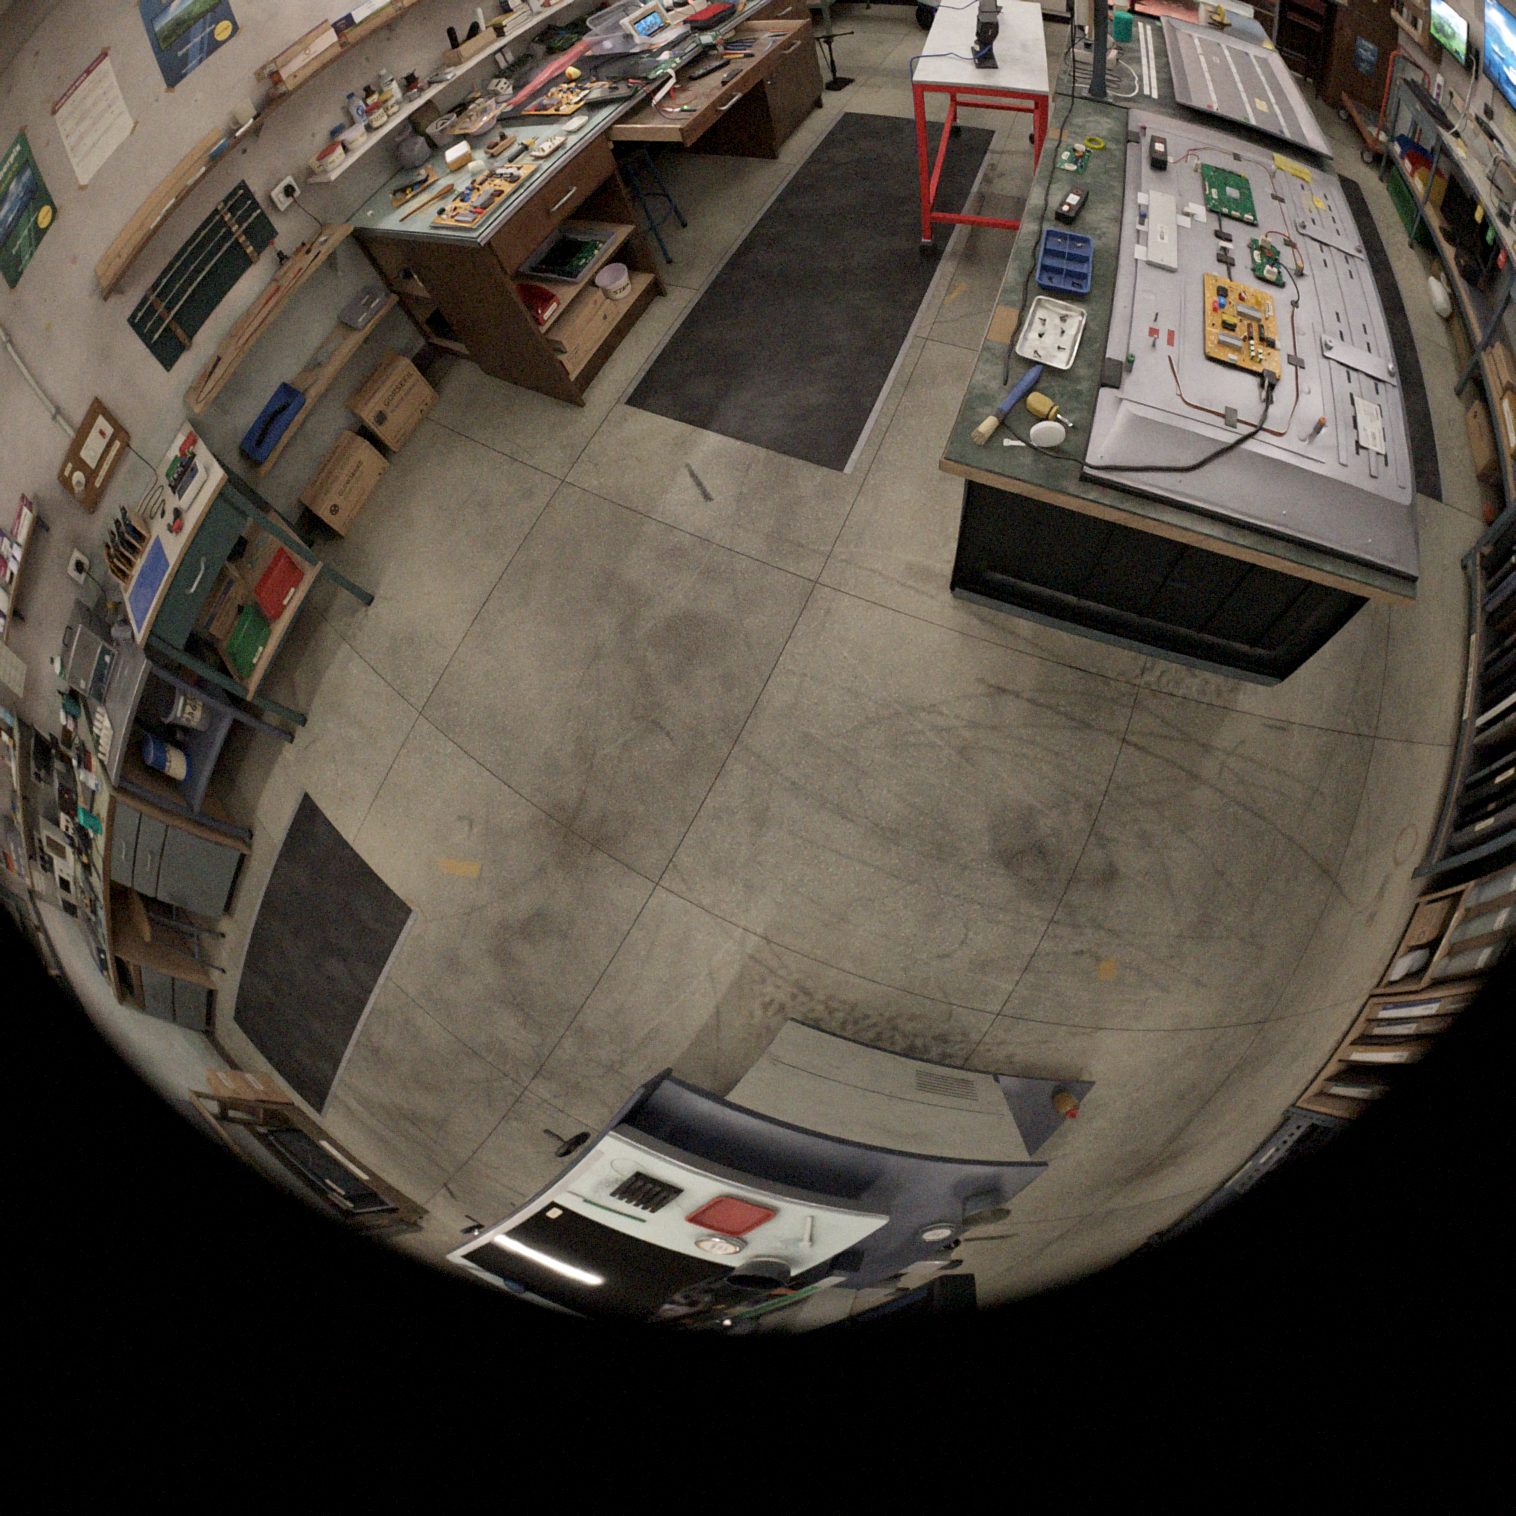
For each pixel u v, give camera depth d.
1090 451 0.896
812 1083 0.640
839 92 3.349
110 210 1.028
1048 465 0.926
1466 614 1.010
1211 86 1.510
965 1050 0.881
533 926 1.237
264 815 1.443
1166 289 1.023
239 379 1.749
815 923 1.184
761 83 2.658
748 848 1.328
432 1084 0.817
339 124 1.792
